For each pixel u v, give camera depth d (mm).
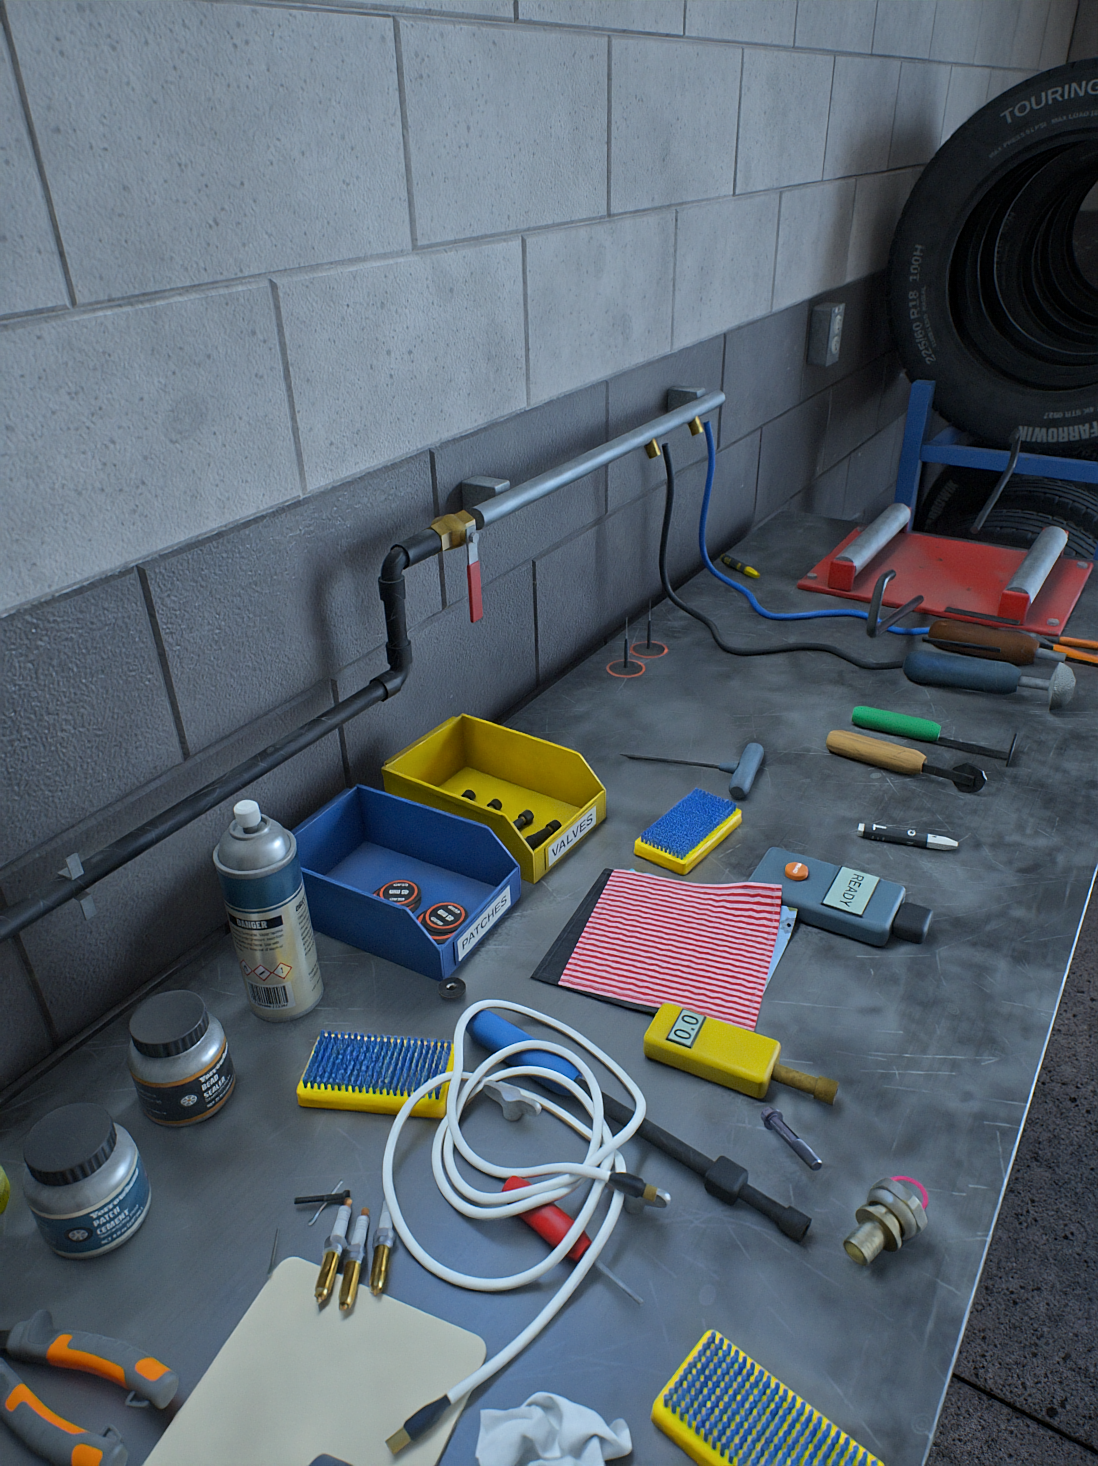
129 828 927
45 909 789
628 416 1507
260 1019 901
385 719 1204
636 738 1292
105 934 935
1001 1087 816
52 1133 700
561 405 1346
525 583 1386
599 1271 695
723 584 1709
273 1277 693
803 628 1555
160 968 1005
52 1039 921
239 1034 886
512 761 1189
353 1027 890
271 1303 678
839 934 973
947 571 1700
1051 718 1306
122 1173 705
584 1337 657
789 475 2161
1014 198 2401
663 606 1639
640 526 1633
